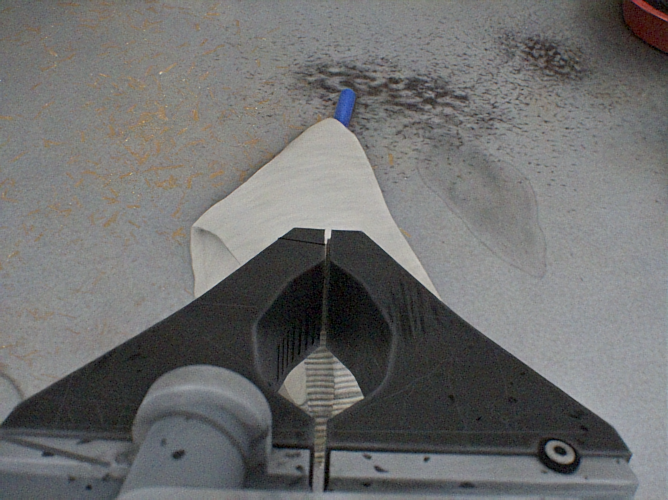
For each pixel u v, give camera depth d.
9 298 0.228
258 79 0.312
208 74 0.314
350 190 0.249
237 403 0.055
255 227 0.231
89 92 0.306
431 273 0.236
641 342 0.217
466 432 0.067
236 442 0.053
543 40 0.335
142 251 0.242
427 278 0.232
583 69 0.318
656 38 0.321
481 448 0.064
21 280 0.233
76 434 0.062
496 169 0.271
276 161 0.249
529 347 0.215
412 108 0.297
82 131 0.287
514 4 0.358
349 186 0.249
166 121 0.291
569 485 0.061
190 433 0.050
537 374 0.079
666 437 0.195
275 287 0.102
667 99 0.303
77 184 0.265
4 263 0.238
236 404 0.055
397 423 0.068
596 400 0.203
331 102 0.300
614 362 0.212
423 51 0.327
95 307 0.226
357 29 0.340
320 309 0.121
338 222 0.238
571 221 0.252
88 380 0.072
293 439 0.064
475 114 0.294
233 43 0.332
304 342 0.119
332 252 0.120
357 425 0.067
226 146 0.280
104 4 0.359
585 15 0.351
